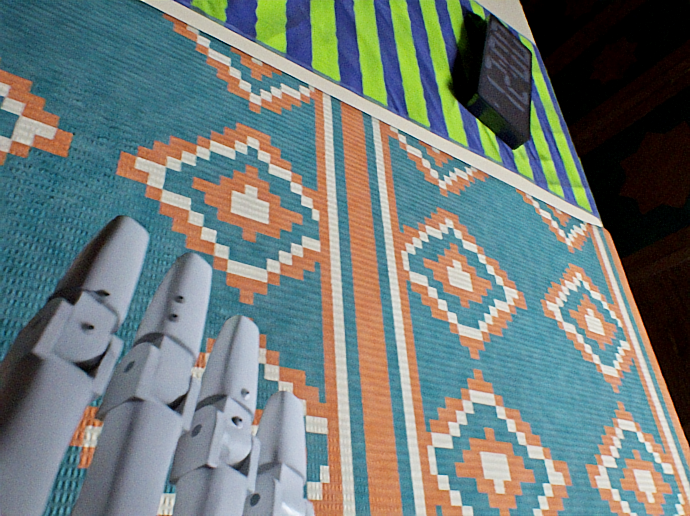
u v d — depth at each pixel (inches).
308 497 9.40
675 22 73.10
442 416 12.16
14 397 3.31
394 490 10.50
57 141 9.75
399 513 10.33
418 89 18.62
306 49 15.76
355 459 10.31
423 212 15.40
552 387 15.13
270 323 10.62
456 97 20.06
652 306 65.30
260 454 5.21
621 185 73.32
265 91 13.76
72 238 9.09
